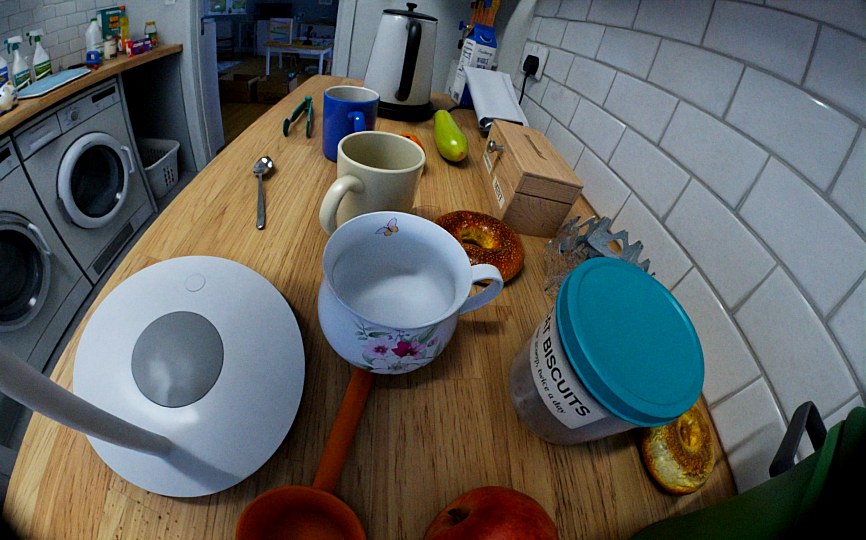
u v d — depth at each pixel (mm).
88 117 743
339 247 178
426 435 151
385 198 241
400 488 119
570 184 301
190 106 1446
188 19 1140
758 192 153
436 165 454
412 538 92
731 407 121
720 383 146
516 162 320
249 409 129
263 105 2902
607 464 128
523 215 330
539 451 143
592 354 113
